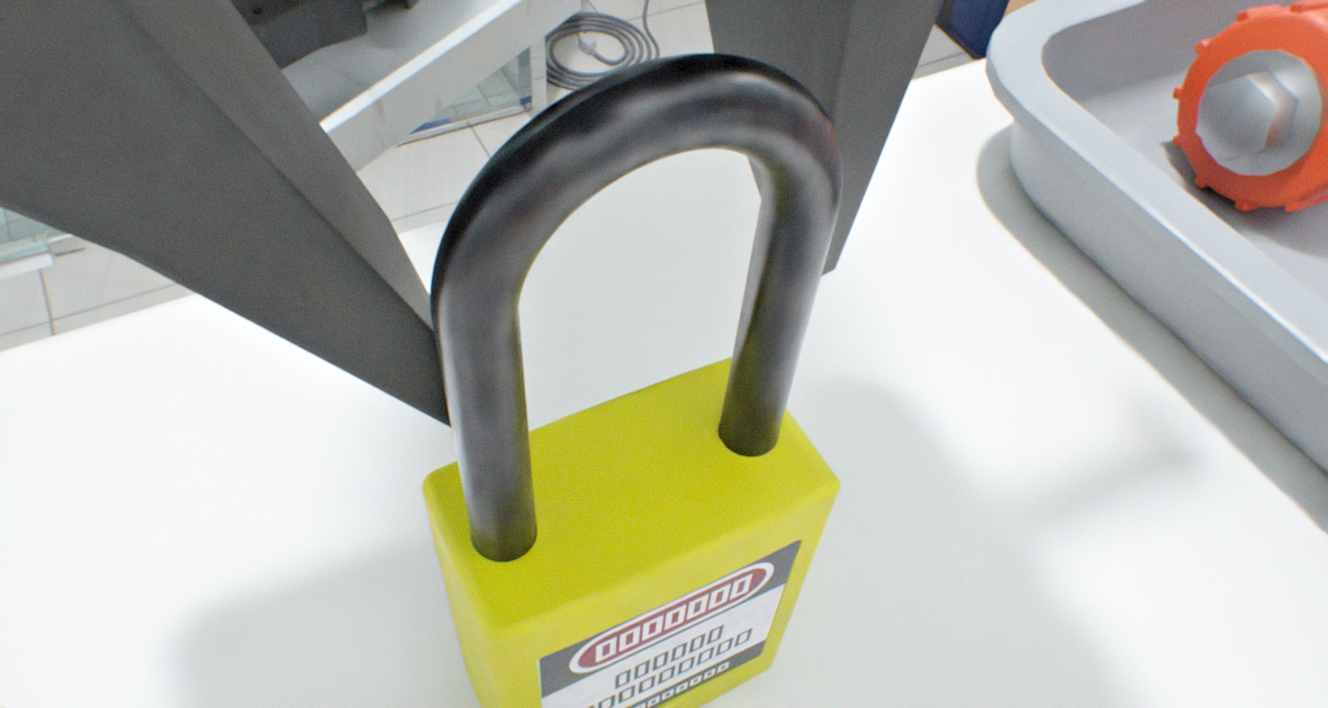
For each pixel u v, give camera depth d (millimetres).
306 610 138
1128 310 180
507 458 79
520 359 72
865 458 158
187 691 130
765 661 131
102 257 1315
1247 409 168
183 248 58
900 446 160
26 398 157
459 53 197
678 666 116
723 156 200
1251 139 175
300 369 163
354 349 71
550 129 60
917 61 75
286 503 148
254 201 57
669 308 175
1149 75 209
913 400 165
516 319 68
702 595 102
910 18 71
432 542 145
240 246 59
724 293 178
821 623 141
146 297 1277
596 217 188
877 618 141
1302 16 172
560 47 1647
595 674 105
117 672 131
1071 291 182
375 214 81
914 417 163
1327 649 142
